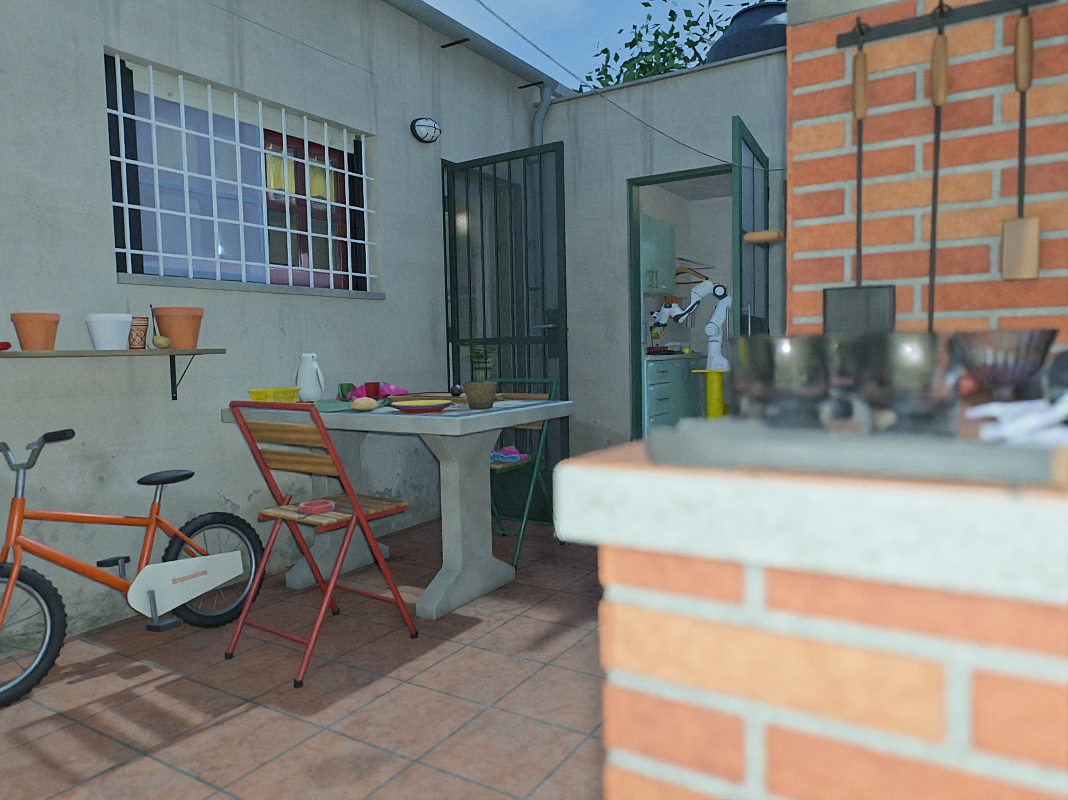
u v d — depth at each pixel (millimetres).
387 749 1760
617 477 561
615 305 4812
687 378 6097
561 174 3772
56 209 2462
